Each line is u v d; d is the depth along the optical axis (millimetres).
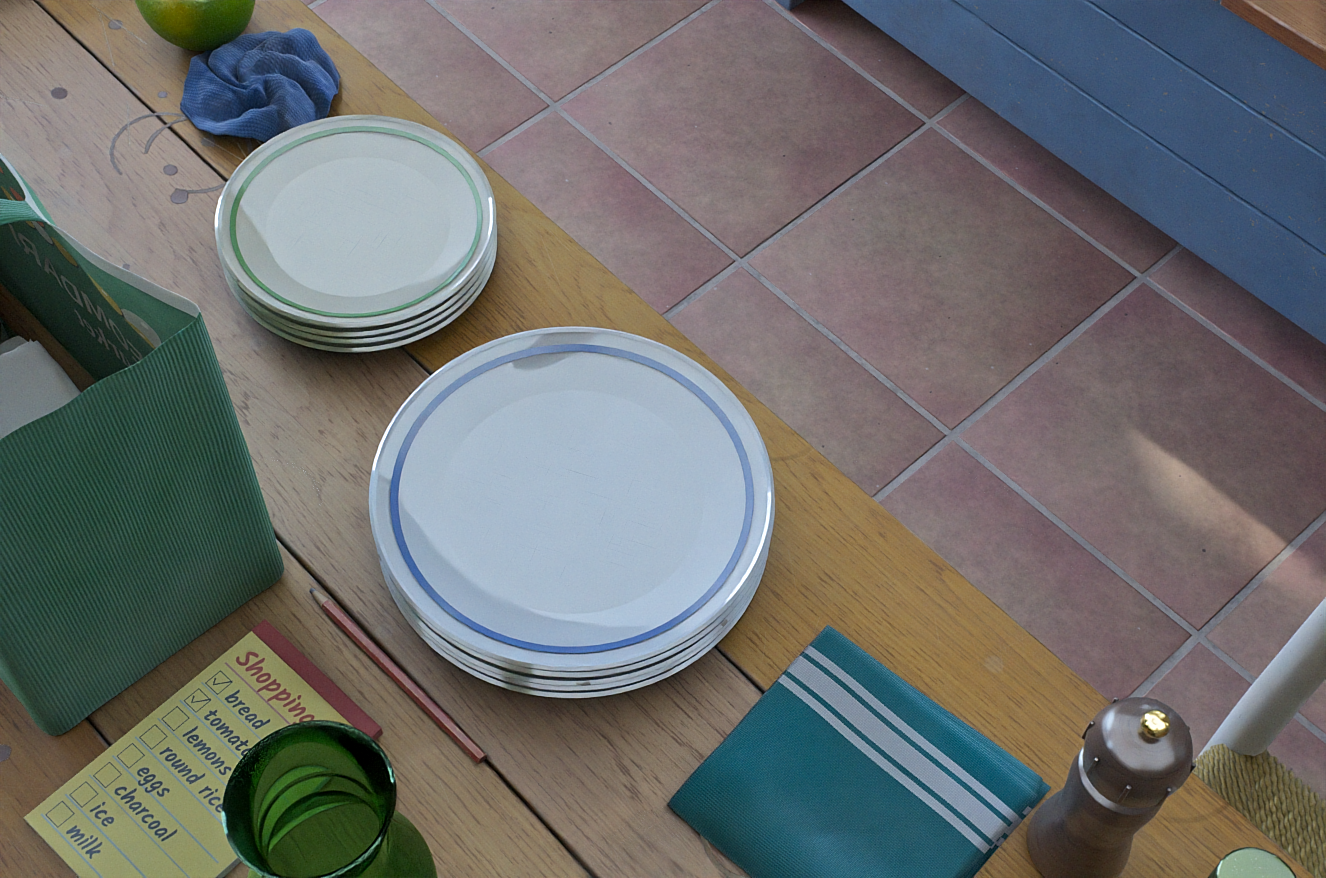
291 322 1161
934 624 1096
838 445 2078
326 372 1186
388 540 1051
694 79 2401
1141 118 2091
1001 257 2245
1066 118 2185
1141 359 2163
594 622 1034
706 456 1102
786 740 1040
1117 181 2182
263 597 1090
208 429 935
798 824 1009
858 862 1002
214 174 1279
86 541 924
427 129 1248
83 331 1138
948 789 1031
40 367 954
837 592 1106
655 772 1035
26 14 1357
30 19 1355
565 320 1218
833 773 1035
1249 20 1857
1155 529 2029
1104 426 2106
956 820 1020
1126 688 1916
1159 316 2200
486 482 1088
